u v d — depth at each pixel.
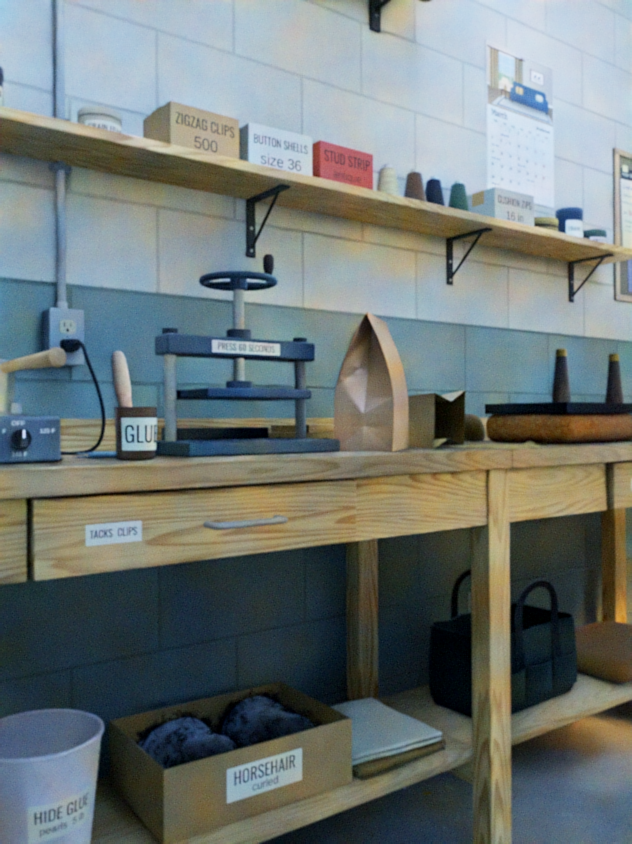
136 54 1.747
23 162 1.598
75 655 1.654
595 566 2.768
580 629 2.389
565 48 2.687
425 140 2.283
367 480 1.442
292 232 1.997
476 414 2.405
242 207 1.909
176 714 1.542
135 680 1.734
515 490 1.692
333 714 1.587
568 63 2.697
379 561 2.164
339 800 1.473
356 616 1.992
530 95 2.563
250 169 1.700
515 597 2.508
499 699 1.649
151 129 1.678
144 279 1.754
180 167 1.668
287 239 1.988
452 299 2.345
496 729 1.642
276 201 1.930
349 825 1.765
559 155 2.663
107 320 1.702
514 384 2.513
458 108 2.367
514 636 1.894
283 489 1.309
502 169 2.477
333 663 2.066
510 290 2.505
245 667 1.904
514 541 2.507
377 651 2.018
